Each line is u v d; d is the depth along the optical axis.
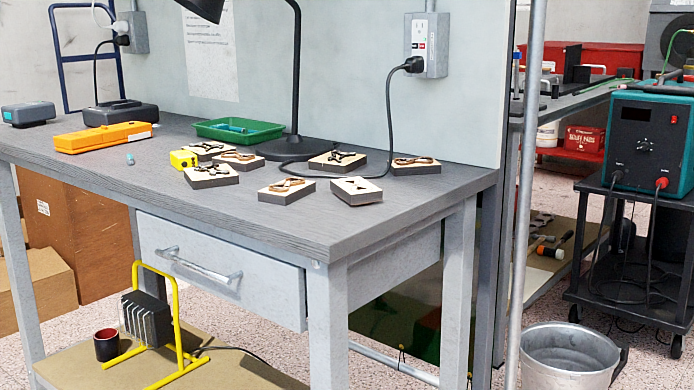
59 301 2.509
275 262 0.973
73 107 3.699
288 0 1.244
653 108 1.976
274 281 0.986
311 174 1.150
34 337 1.824
